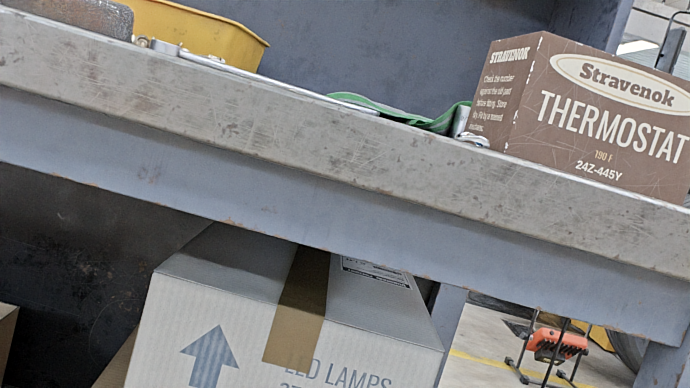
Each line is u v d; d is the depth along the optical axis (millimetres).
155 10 809
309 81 1127
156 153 410
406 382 636
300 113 380
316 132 382
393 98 1137
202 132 379
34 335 1157
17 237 1130
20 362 1163
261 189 416
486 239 427
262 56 1117
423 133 386
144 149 409
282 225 420
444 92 1140
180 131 379
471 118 537
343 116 382
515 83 464
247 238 865
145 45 628
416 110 1142
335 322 629
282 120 381
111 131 406
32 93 374
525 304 435
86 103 374
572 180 393
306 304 653
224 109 378
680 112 467
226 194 415
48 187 1121
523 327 3620
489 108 502
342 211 420
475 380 2541
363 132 384
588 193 395
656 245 402
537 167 392
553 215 396
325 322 627
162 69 373
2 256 1134
